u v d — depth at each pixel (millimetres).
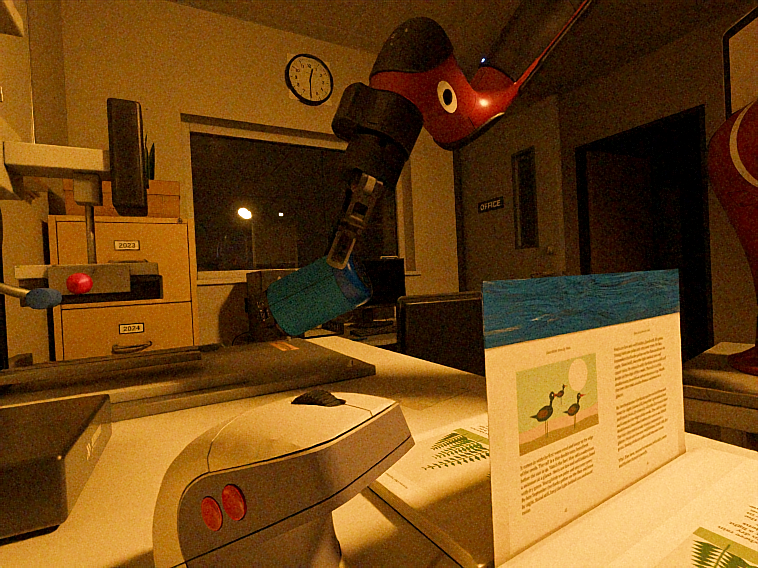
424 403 426
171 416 424
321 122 2566
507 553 181
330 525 175
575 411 210
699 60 2656
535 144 2444
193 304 1627
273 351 716
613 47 2828
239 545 135
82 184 537
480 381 502
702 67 2644
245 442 137
